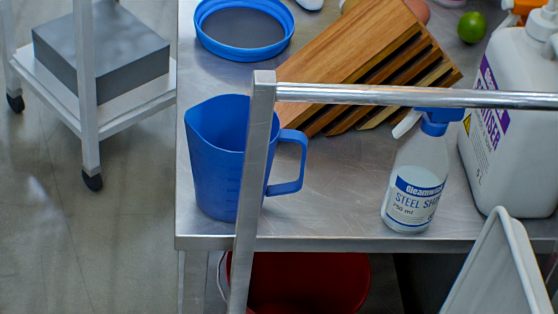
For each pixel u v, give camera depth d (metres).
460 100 0.949
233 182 1.179
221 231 1.234
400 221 1.247
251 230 1.076
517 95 0.958
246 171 1.001
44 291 2.162
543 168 1.227
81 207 2.369
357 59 1.311
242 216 1.056
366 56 1.304
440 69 1.370
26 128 2.562
